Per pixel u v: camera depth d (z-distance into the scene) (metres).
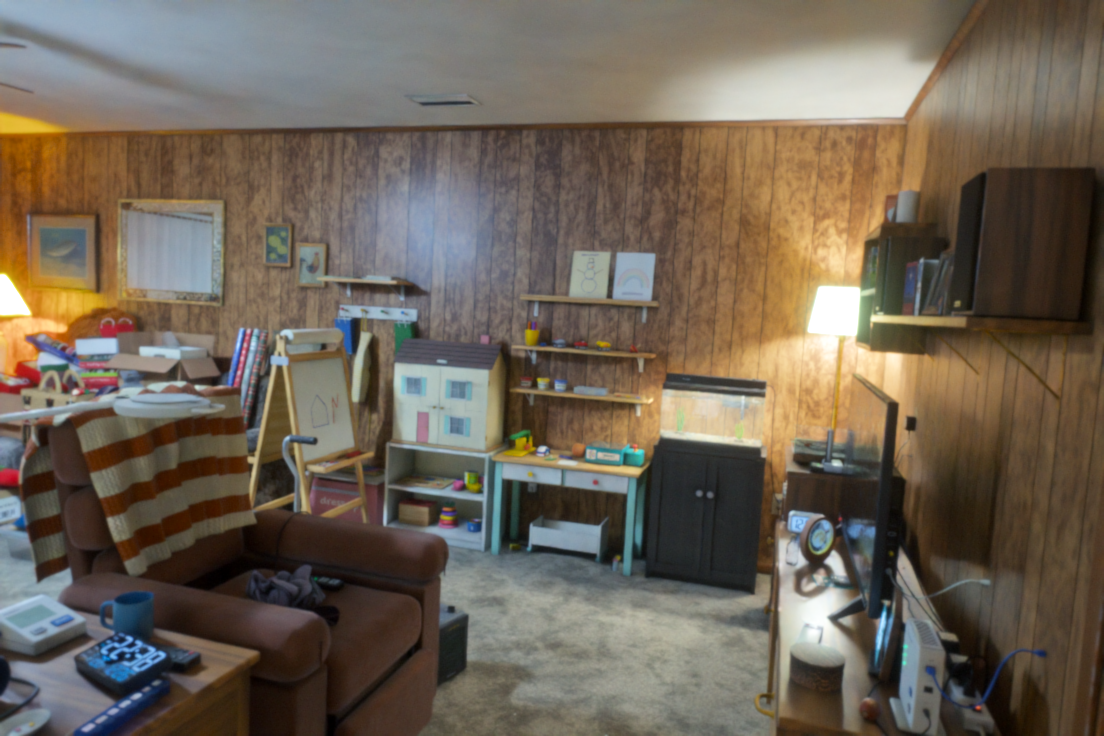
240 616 1.777
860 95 3.394
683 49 2.919
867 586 1.949
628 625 3.336
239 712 1.622
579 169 4.240
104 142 5.217
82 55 3.428
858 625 2.015
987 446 1.930
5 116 4.862
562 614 3.416
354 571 2.474
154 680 1.508
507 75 3.382
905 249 2.603
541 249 4.337
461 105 3.928
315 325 4.816
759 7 2.478
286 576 2.258
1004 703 1.647
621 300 4.141
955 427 2.278
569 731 2.486
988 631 1.800
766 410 4.027
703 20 2.616
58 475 2.028
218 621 1.768
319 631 1.773
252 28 2.946
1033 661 1.497
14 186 5.487
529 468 4.062
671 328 4.147
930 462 2.588
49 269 5.426
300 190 4.782
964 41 2.586
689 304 4.110
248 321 4.965
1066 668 1.338
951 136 2.672
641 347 4.204
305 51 3.196
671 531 3.865
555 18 2.671
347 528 2.476
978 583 1.912
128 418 2.083
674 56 3.005
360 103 4.028
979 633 1.870
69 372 4.428
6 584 3.414
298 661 1.708
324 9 2.705
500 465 4.117
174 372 4.404
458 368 4.184
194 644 1.667
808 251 3.911
